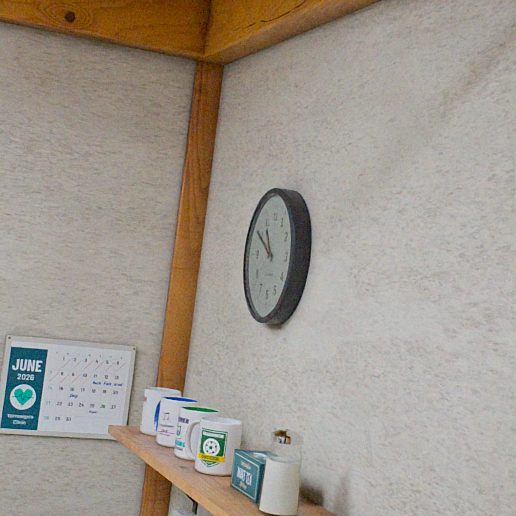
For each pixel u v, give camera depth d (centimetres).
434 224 166.0
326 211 203.3
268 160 234.5
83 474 263.0
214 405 247.5
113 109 263.2
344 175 197.9
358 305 186.4
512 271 145.7
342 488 183.9
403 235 174.6
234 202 251.5
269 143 235.2
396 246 176.3
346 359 188.2
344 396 187.2
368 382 179.7
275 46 238.9
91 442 263.5
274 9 221.7
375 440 175.2
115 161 263.6
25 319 257.3
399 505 165.9
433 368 161.3
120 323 265.1
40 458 259.4
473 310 153.2
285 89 230.2
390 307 175.7
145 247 266.7
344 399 187.1
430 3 175.9
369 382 179.4
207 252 265.4
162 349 267.5
